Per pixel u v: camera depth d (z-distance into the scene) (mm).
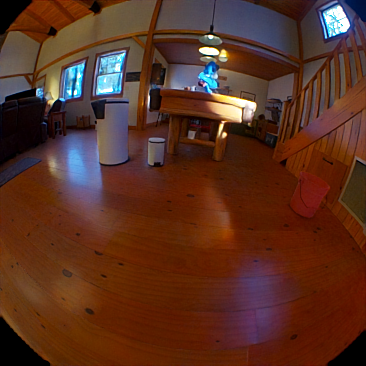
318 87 1188
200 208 973
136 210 867
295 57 2224
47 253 411
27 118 1353
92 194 928
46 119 2425
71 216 686
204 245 690
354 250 503
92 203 841
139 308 357
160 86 4671
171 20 2239
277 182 1542
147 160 1662
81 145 1999
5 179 712
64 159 1420
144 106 3308
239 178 1507
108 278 438
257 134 4945
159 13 2116
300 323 241
